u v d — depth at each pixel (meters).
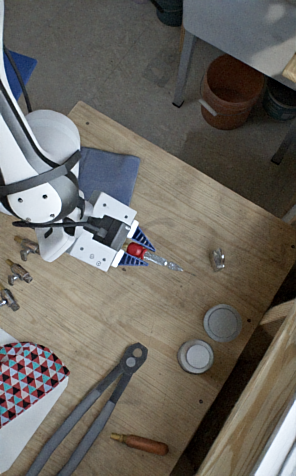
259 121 2.022
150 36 2.123
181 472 1.197
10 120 0.521
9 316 0.953
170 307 0.961
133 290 0.969
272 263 0.987
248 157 1.980
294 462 0.594
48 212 0.587
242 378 1.495
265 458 0.602
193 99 2.045
